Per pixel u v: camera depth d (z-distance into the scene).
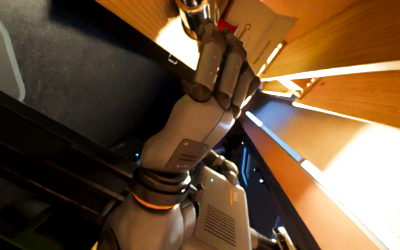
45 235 1.377
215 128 0.113
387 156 0.872
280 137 1.911
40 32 0.732
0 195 1.023
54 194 0.380
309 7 0.517
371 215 0.772
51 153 0.442
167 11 0.231
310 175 1.243
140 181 0.120
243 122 3.654
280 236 0.453
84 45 0.972
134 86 1.830
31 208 1.160
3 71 0.522
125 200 0.130
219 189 0.454
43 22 0.720
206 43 0.097
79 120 1.310
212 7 0.222
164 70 2.424
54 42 0.811
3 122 0.438
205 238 0.320
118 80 1.483
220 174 0.546
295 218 2.275
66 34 0.842
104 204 0.414
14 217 1.095
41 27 0.724
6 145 0.399
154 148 0.111
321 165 1.206
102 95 1.394
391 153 0.863
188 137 0.107
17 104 0.501
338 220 0.914
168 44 0.295
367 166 0.933
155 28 0.226
